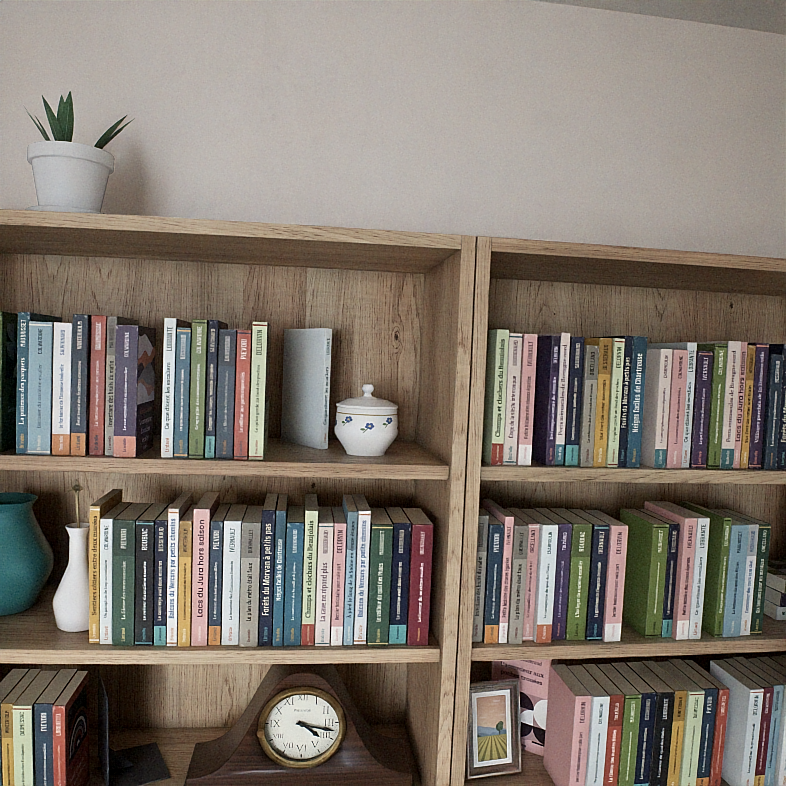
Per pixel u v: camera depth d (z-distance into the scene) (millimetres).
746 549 1033
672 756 1044
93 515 921
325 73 1193
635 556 1070
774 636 1045
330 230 906
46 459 889
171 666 1195
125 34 1149
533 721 1166
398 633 979
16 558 990
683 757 1042
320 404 1071
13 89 1132
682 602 1021
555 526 992
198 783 984
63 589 962
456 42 1218
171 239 936
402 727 1238
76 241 979
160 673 1194
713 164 1290
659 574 1025
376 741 1077
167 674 1195
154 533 930
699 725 1041
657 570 1024
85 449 905
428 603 974
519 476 968
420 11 1207
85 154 938
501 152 1239
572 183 1258
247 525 937
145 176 1166
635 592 1065
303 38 1185
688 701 1038
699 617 1026
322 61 1191
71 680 996
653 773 1038
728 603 1035
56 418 900
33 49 1132
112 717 1188
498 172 1240
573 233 1263
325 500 1212
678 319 1274
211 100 1172
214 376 927
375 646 967
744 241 1306
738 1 1187
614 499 1278
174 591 931
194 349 918
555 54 1241
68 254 1119
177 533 928
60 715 921
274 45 1180
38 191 950
